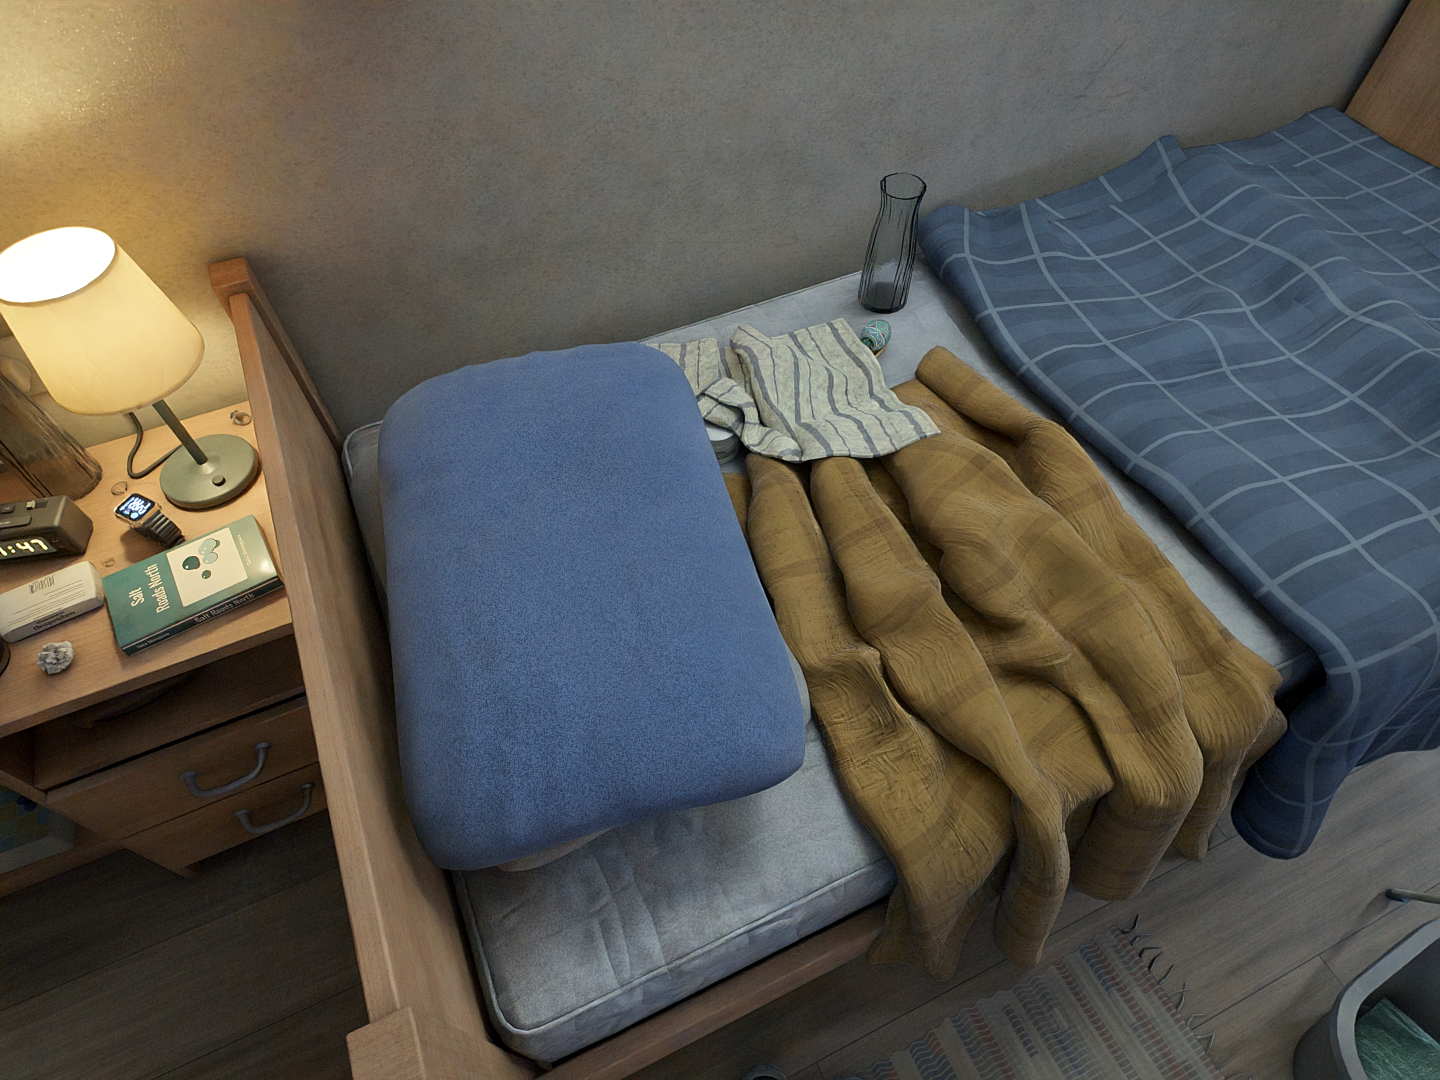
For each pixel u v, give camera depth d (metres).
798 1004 1.306
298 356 1.206
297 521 0.864
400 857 0.770
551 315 1.368
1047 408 1.285
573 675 0.802
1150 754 0.949
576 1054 0.997
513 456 0.964
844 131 1.338
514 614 0.834
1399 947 1.113
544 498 0.933
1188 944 1.347
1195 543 1.139
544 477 0.954
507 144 1.133
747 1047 1.274
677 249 1.374
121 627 0.996
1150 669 0.959
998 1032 1.278
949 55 1.315
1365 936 1.351
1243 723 0.961
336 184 1.081
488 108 1.088
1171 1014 1.289
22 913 1.396
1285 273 1.328
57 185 0.959
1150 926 1.362
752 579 0.903
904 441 1.136
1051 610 1.051
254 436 1.194
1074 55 1.416
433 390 1.033
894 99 1.333
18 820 1.381
